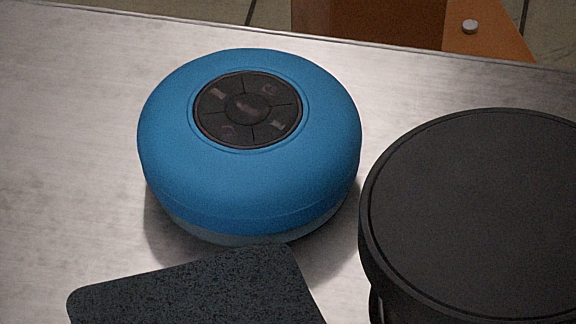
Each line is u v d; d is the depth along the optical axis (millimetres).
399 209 556
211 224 641
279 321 610
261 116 635
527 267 542
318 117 636
